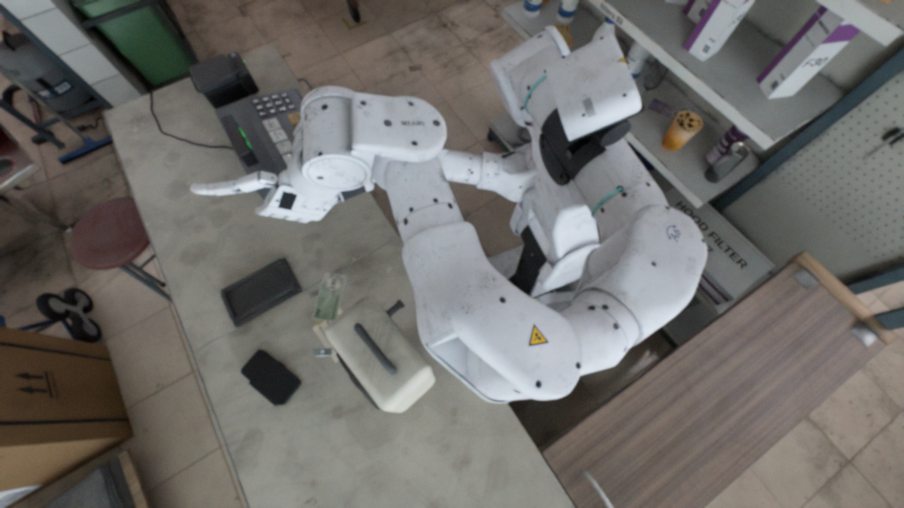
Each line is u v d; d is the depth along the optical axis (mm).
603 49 518
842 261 1330
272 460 947
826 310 1087
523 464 940
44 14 1957
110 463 1677
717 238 1546
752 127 1058
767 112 1067
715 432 968
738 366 1030
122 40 2311
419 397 968
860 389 1894
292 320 1083
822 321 1075
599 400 1883
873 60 1016
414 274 425
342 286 1118
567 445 959
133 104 1396
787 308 1090
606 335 436
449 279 391
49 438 1458
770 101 1082
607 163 586
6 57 2211
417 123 439
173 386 1923
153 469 1781
